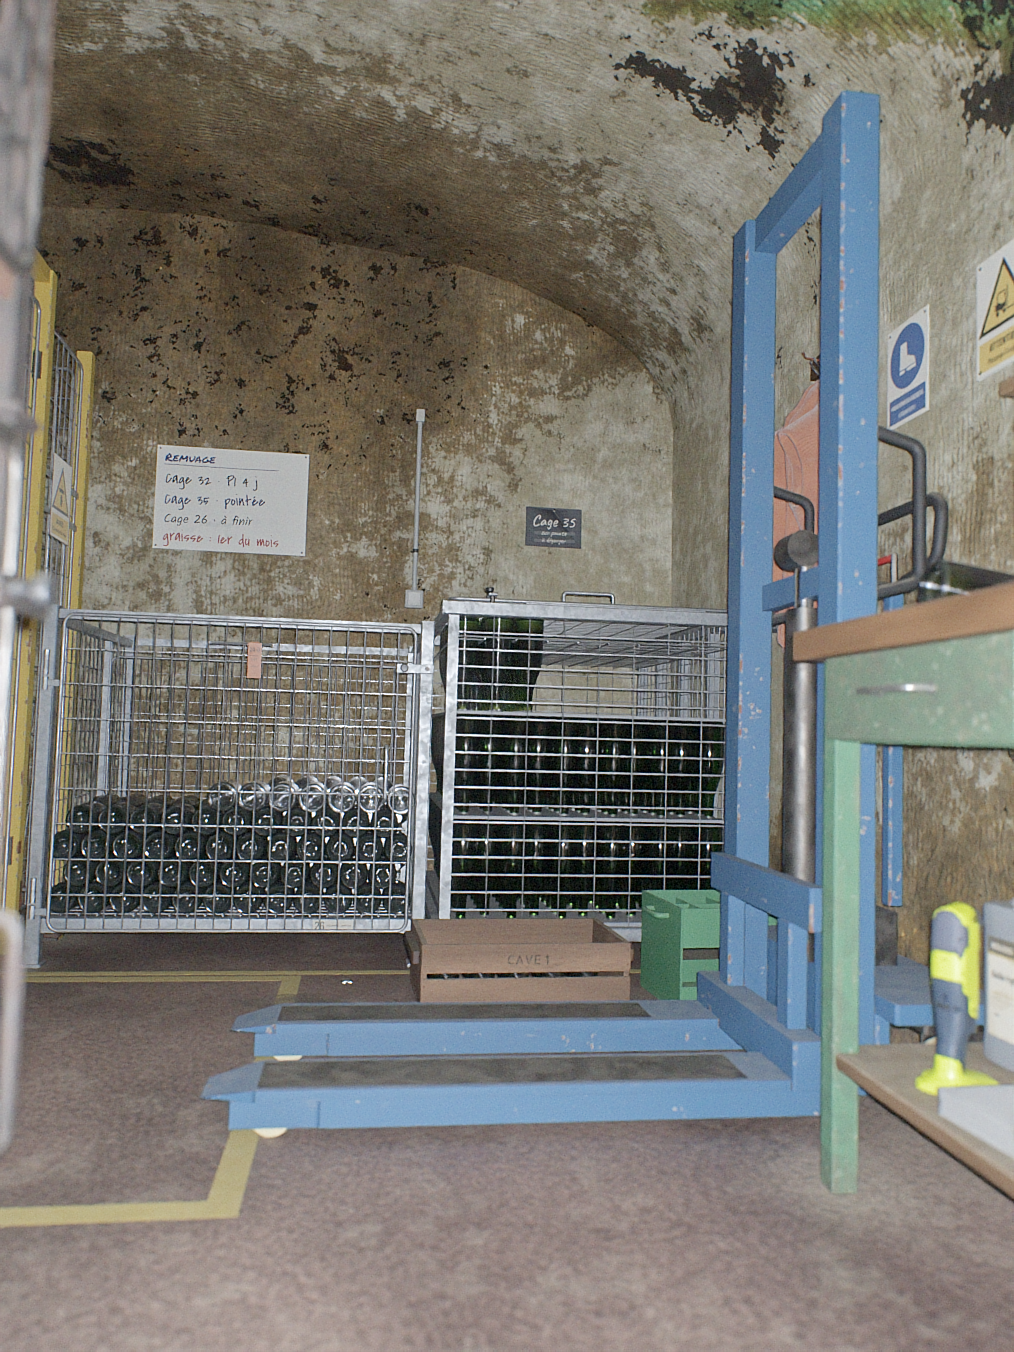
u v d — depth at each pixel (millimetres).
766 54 2490
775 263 2397
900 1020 1742
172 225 4025
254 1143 1676
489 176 3433
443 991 2443
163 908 2904
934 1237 1427
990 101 2094
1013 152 2022
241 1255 1324
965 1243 1412
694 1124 1817
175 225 4026
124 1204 1452
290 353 4056
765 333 2383
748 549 2345
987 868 2017
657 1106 1784
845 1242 1404
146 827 2926
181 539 3947
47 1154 1613
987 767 2026
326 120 3315
